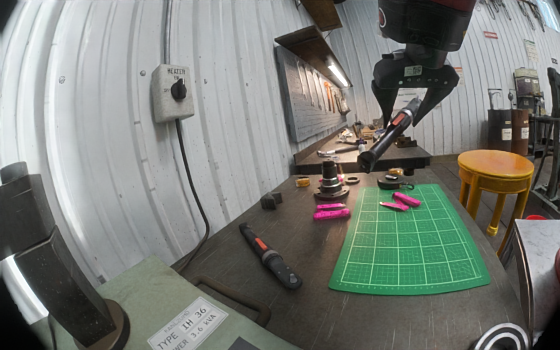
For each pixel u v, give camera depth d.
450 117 2.499
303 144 1.273
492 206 1.025
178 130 0.381
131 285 0.113
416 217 0.354
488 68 1.747
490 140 1.840
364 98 3.228
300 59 1.203
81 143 0.193
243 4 0.698
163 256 0.342
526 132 1.149
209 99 0.544
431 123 2.725
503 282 0.076
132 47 0.272
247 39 0.730
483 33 1.532
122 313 0.065
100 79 0.221
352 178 0.717
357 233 0.368
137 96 0.308
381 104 0.248
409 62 0.162
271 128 0.895
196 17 0.443
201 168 0.505
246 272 0.303
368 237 0.343
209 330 0.083
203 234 0.478
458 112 2.387
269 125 0.880
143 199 0.327
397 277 0.214
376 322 0.149
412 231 0.312
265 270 0.305
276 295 0.239
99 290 0.084
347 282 0.239
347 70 3.227
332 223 0.438
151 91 0.356
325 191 0.598
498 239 0.646
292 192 0.705
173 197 0.407
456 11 0.069
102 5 0.157
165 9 0.342
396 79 0.187
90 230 0.188
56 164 0.132
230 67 0.636
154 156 0.368
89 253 0.164
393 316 0.148
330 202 0.560
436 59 0.135
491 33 1.387
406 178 0.600
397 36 0.127
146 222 0.323
